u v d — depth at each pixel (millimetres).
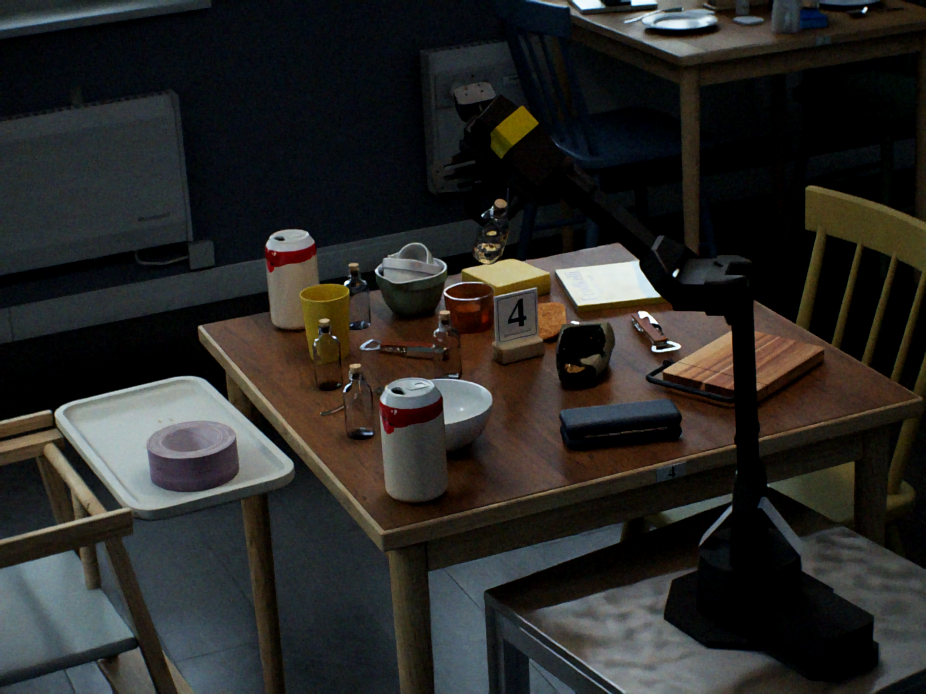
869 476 2633
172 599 3677
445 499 2376
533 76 5284
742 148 5759
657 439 2500
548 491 2385
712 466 2473
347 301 2795
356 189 5286
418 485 2350
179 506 2400
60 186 4839
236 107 5066
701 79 4554
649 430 2490
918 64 4811
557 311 2876
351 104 5198
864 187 5864
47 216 4850
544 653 2336
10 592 2596
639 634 2309
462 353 2819
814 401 2592
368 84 5199
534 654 2359
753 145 5772
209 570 3781
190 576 3761
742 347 2207
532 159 2187
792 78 5634
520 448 2503
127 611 2450
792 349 2713
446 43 5253
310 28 5078
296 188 5213
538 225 5119
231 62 5019
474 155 2248
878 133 5949
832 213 3099
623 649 2278
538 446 2506
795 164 5329
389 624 3550
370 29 5148
